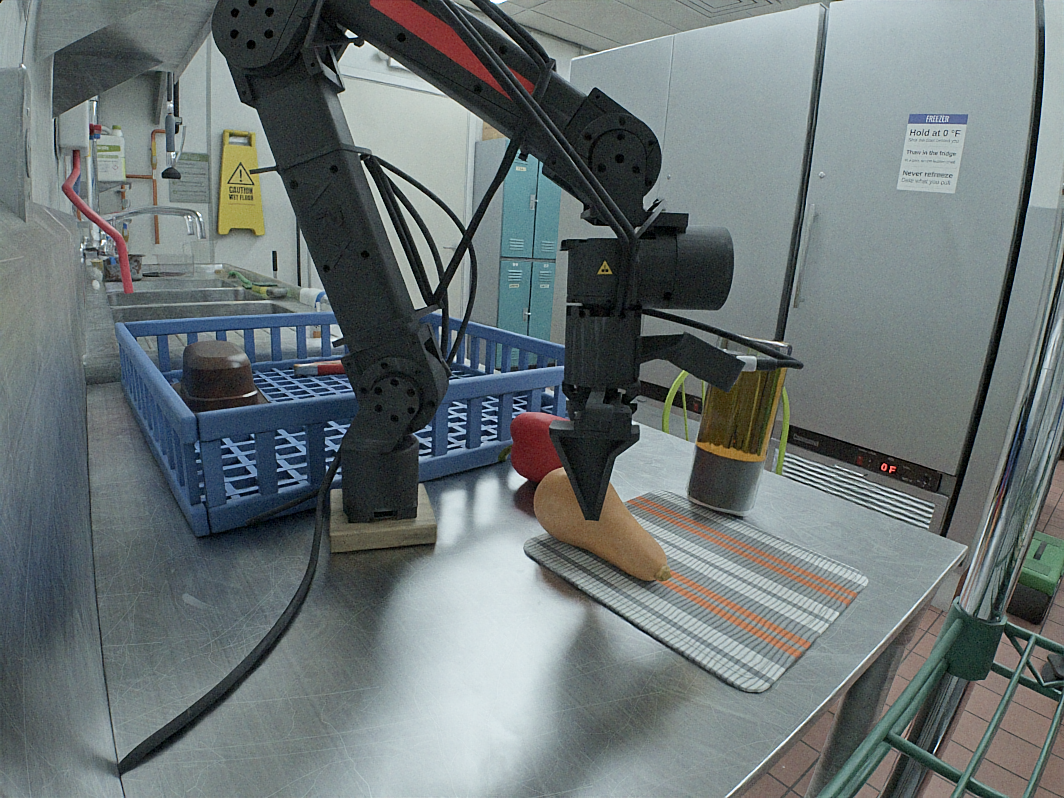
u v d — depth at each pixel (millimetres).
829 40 1922
